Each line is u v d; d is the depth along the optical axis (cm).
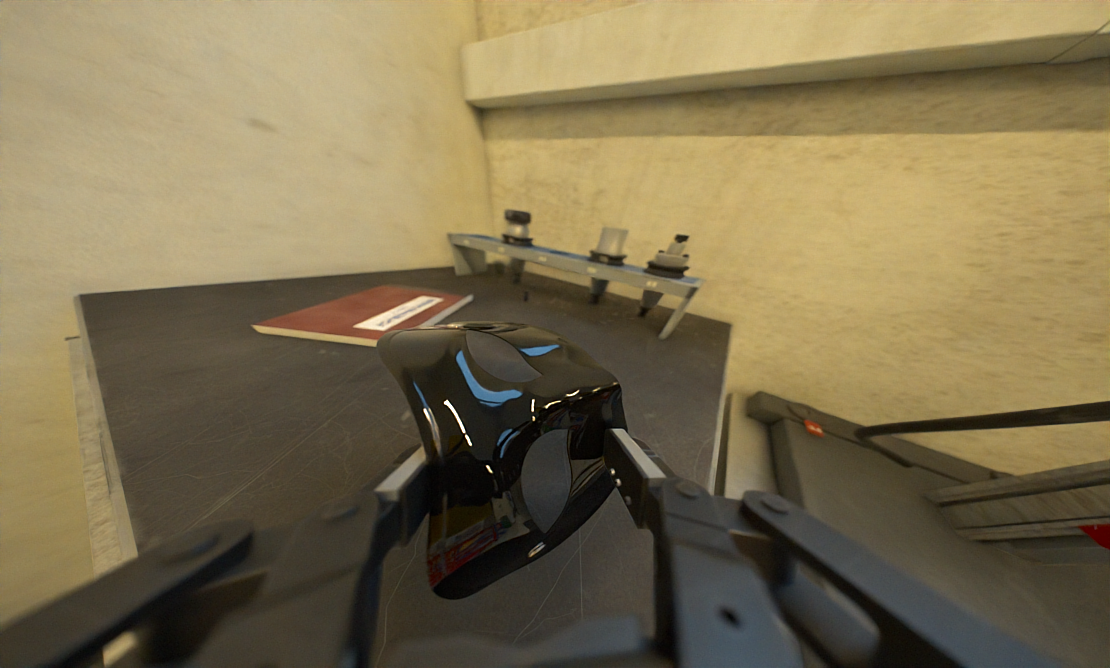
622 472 7.9
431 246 57.2
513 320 35.8
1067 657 19.7
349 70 34.3
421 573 10.4
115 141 25.3
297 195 36.9
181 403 16.3
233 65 27.9
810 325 42.2
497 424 8.0
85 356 19.5
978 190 26.9
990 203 27.0
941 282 32.0
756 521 5.1
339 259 45.1
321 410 17.2
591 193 48.2
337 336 24.5
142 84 24.8
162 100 26.0
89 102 23.5
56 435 32.2
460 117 47.6
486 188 59.9
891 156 28.5
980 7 20.1
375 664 8.2
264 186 34.1
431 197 51.4
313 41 30.9
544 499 13.7
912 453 38.7
